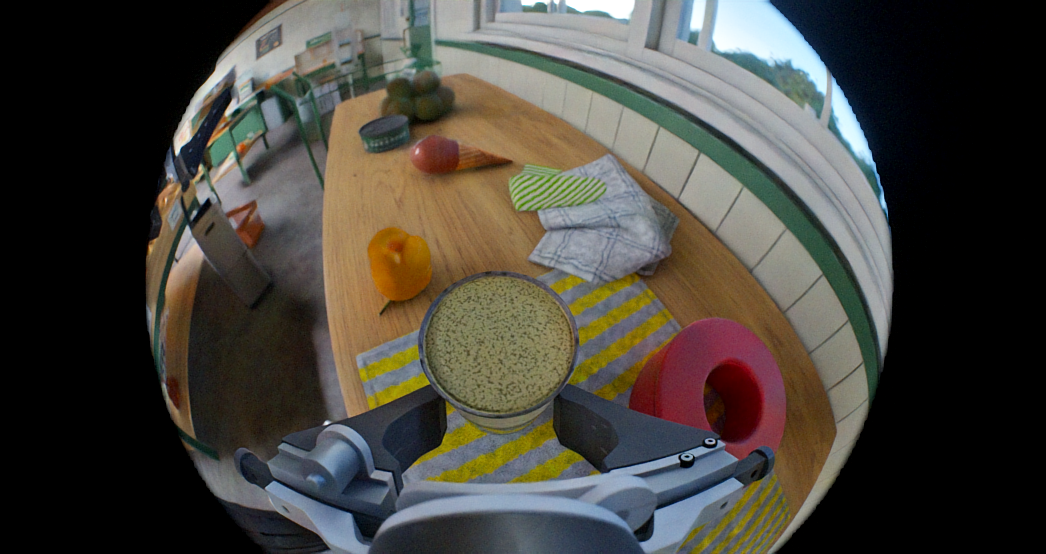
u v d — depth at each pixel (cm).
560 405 12.0
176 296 73.7
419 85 47.4
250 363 86.8
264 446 65.8
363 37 296.1
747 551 8.5
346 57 197.2
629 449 6.9
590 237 29.5
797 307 28.3
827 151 17.4
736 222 35.7
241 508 7.8
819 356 24.1
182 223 67.5
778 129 23.3
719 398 20.7
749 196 31.7
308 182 173.8
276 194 166.6
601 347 24.0
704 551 11.1
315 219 146.5
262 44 157.7
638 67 38.3
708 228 41.5
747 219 33.6
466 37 76.8
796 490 11.5
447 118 54.6
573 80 52.7
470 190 37.5
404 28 167.5
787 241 27.7
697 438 6.7
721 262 32.2
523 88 72.2
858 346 14.8
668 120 38.3
